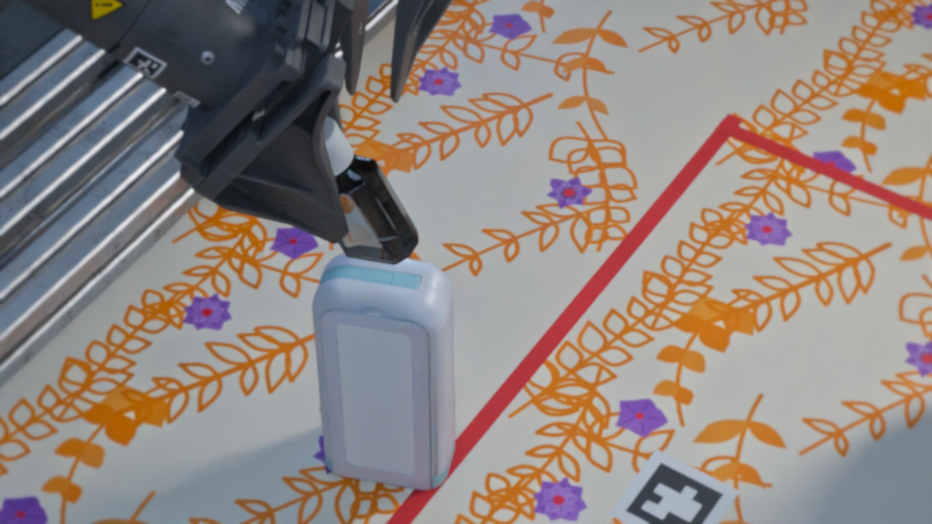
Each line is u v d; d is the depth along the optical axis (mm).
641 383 1198
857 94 1382
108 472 1150
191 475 1148
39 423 1175
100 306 1241
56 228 1233
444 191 1313
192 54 874
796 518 1128
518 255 1273
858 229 1290
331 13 894
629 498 1137
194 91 888
